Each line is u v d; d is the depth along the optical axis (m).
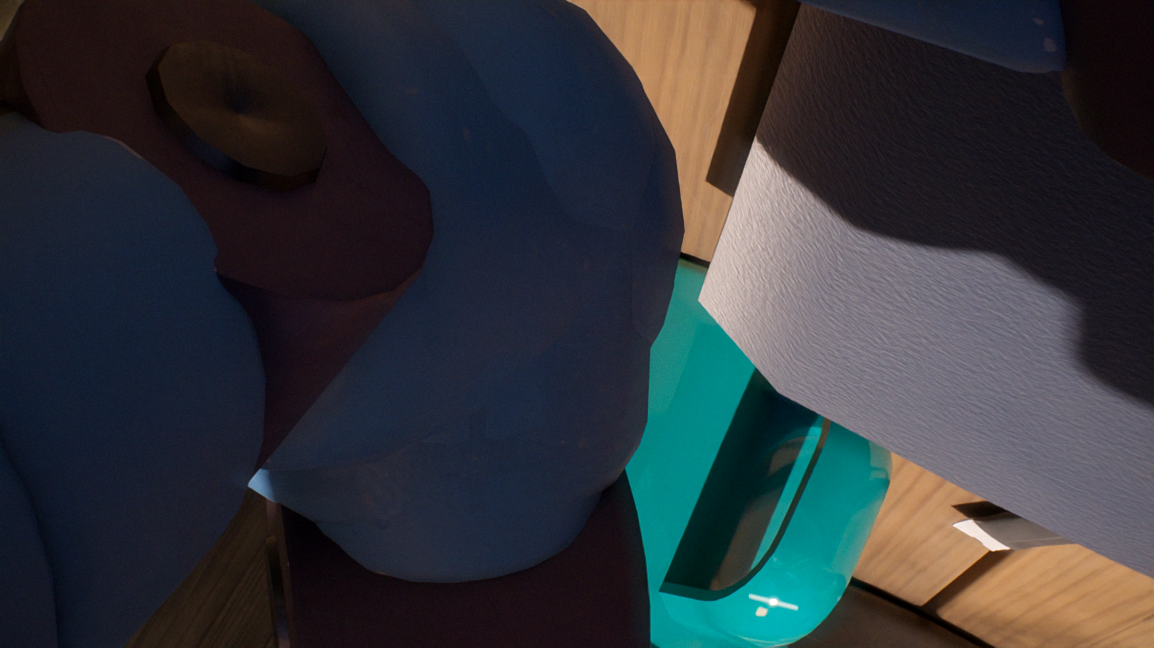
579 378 0.062
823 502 0.229
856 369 0.194
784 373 0.209
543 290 0.058
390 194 0.050
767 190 0.177
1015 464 0.192
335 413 0.053
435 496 0.061
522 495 0.062
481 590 0.064
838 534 0.229
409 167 0.052
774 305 0.197
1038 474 0.191
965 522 0.307
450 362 0.055
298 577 0.062
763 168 0.175
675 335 0.264
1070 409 0.171
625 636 0.066
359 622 0.062
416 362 0.054
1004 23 0.062
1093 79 0.061
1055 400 0.171
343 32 0.054
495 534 0.062
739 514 0.256
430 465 0.060
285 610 0.066
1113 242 0.137
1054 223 0.140
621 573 0.066
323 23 0.054
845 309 0.181
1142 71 0.058
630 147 0.061
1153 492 0.178
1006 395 0.177
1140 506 0.184
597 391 0.063
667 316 0.266
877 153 0.148
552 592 0.065
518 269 0.056
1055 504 0.197
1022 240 0.146
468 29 0.057
